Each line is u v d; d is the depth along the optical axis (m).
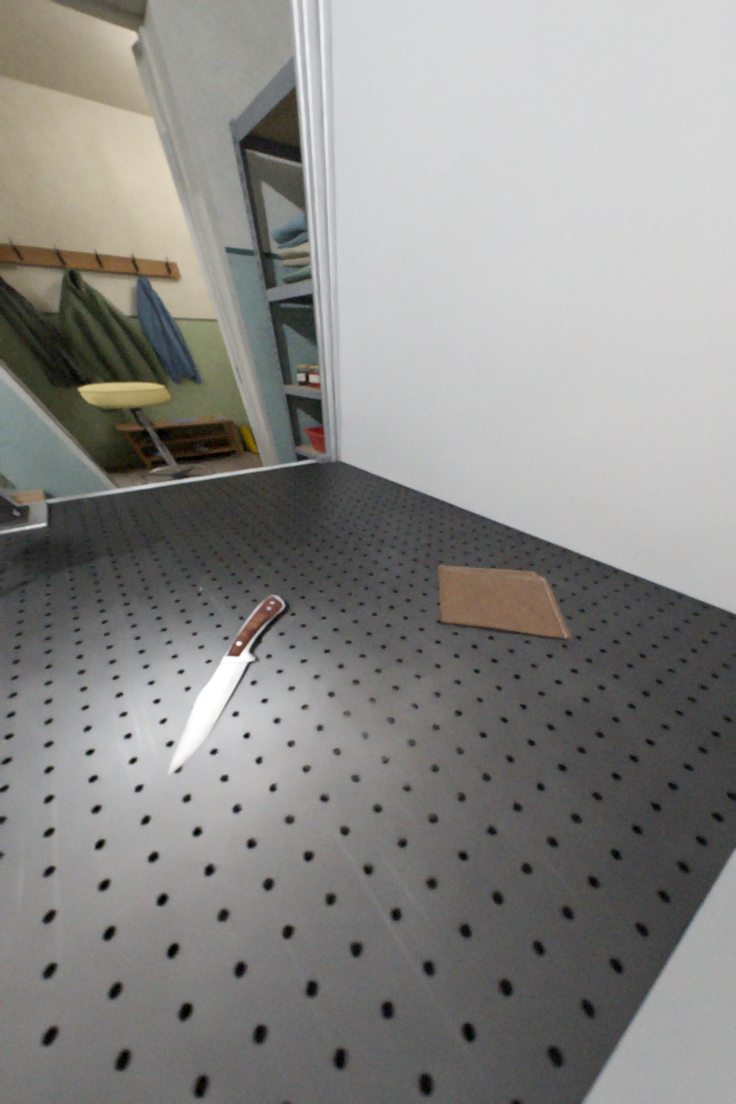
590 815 0.194
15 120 1.367
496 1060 0.127
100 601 0.360
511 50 0.236
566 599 0.361
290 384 1.555
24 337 1.818
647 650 0.300
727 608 0.345
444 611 0.336
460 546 0.457
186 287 2.044
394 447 0.611
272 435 1.742
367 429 0.642
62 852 0.179
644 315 0.264
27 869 0.173
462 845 0.182
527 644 0.306
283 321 1.322
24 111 1.360
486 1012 0.136
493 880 0.170
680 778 0.211
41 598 0.359
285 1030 0.132
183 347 2.223
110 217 1.686
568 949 0.150
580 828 0.189
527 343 0.340
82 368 2.124
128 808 0.196
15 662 0.289
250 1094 0.121
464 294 0.358
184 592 0.369
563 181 0.254
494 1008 0.137
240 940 0.152
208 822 0.190
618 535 0.387
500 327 0.350
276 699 0.257
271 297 1.146
